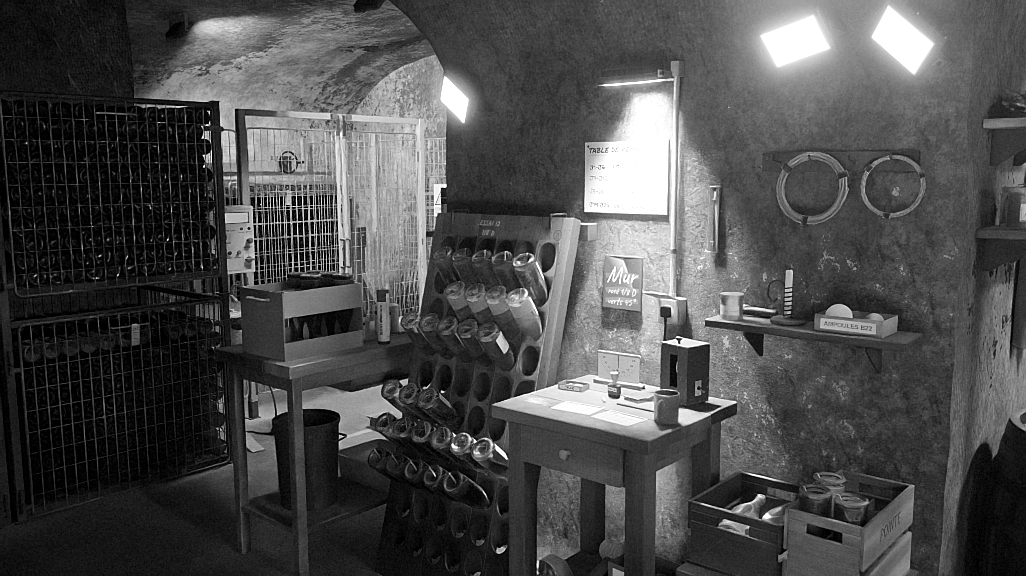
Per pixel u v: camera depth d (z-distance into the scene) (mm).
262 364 3416
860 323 2501
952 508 2640
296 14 6304
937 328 2544
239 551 3755
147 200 4438
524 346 3257
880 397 2667
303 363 3356
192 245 4603
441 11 3561
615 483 2631
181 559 3698
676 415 2671
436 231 3656
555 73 3348
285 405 6111
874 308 2652
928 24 2330
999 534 2637
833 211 2649
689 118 2998
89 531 3990
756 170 2857
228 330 4827
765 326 2669
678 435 2642
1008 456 2642
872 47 2582
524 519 2924
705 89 2947
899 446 2646
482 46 3535
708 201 2979
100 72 5388
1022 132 2555
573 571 3135
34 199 4031
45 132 4072
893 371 2633
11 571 3595
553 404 2906
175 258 4579
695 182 3004
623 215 3210
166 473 4621
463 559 3286
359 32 7030
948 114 2470
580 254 3363
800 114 2745
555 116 3368
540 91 3405
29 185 4009
